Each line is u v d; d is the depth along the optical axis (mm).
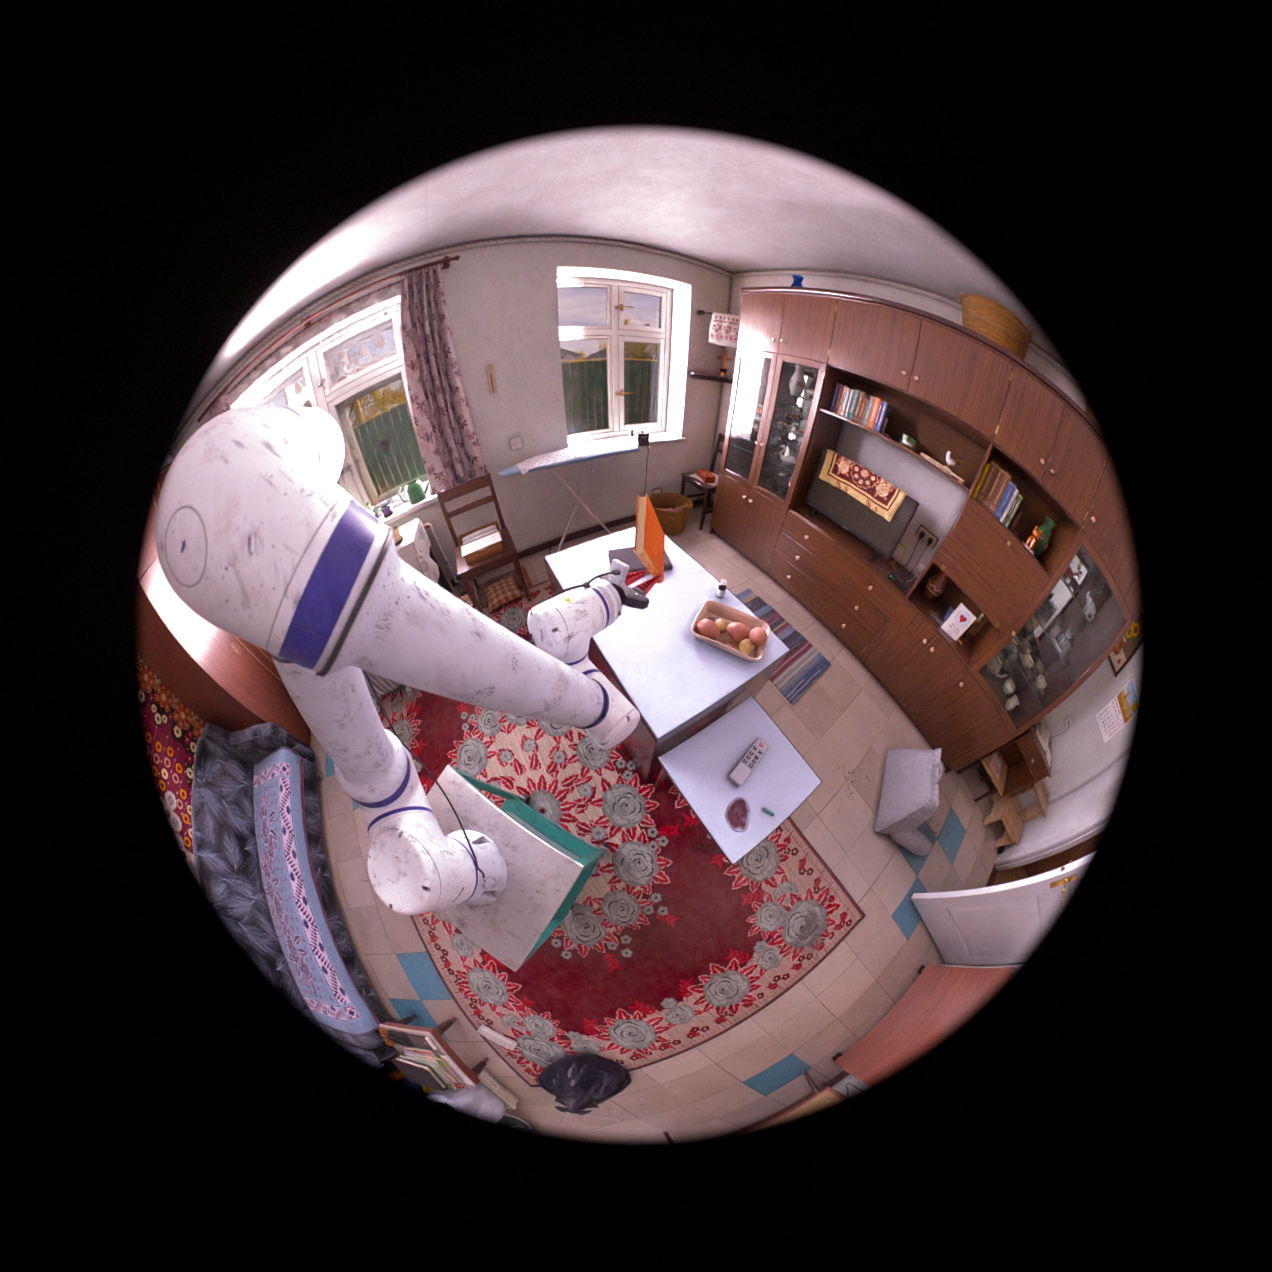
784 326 916
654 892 916
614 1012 496
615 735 478
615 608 549
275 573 56
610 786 1229
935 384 474
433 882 264
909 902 625
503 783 1201
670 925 811
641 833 1091
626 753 1335
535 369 1291
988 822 673
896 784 1007
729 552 2403
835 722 1409
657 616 964
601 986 597
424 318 604
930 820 908
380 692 1318
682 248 739
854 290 534
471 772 1216
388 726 1308
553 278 803
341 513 89
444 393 1039
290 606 68
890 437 939
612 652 870
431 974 455
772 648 885
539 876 482
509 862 495
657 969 664
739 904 854
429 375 914
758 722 880
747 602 2002
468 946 636
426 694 1475
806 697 1523
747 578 2184
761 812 695
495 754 1292
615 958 701
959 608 913
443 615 176
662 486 2583
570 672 366
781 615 1938
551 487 2030
